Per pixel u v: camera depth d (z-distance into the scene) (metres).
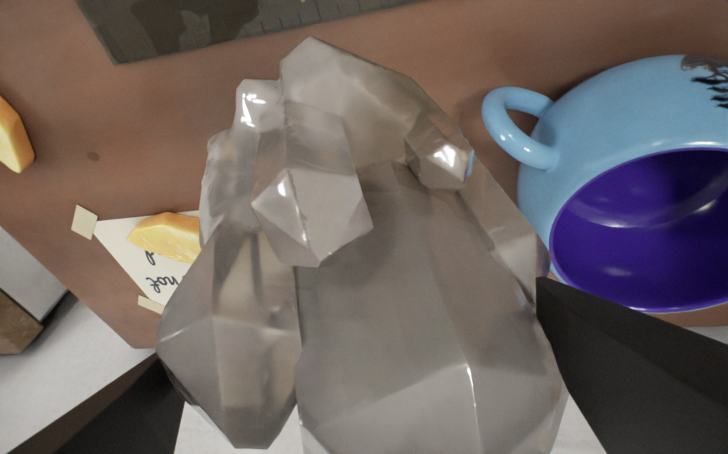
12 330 0.552
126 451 0.073
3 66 0.277
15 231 0.389
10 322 0.552
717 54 0.193
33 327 0.574
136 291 0.410
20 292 0.566
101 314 0.451
